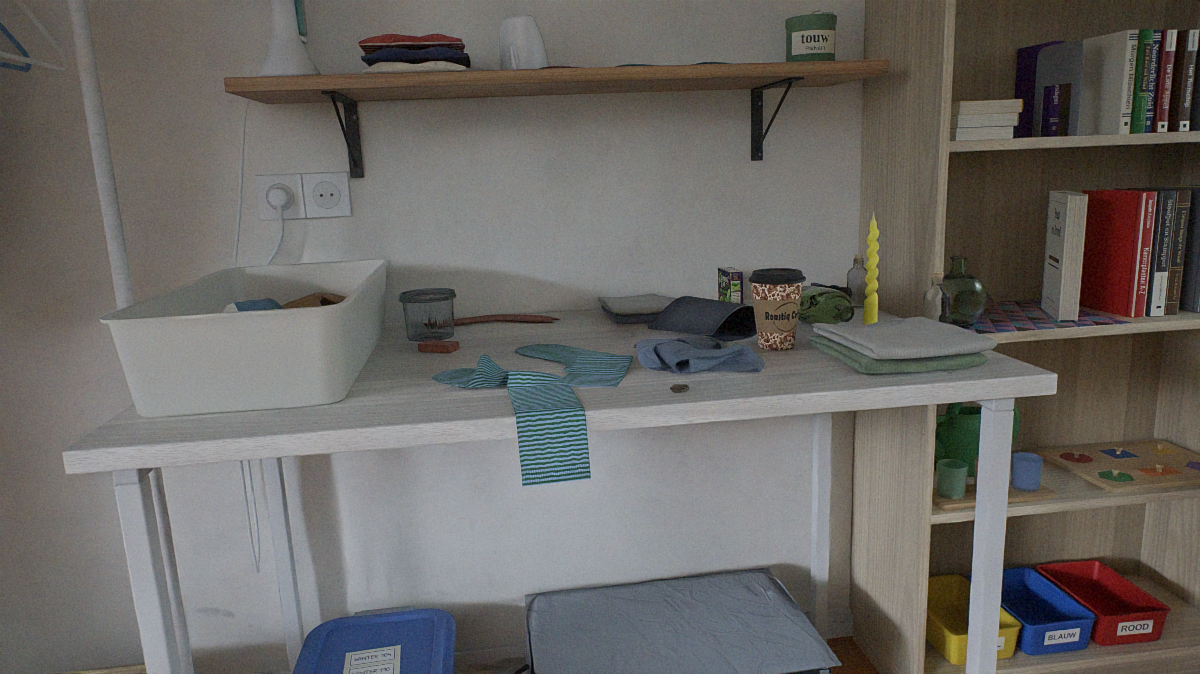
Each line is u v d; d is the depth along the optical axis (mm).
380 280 1429
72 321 1554
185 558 1675
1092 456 1780
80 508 1627
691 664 1469
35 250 1521
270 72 1345
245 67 1505
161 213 1537
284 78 1285
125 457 930
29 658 1675
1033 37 1678
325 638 1616
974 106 1424
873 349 1080
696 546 1822
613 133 1616
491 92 1471
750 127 1650
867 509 1771
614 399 1033
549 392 1069
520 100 1581
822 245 1720
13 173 1490
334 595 1734
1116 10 1689
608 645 1533
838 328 1193
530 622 1623
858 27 1638
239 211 1498
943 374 1085
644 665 1471
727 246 1693
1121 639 1692
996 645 1187
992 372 1085
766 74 1383
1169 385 1853
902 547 1625
